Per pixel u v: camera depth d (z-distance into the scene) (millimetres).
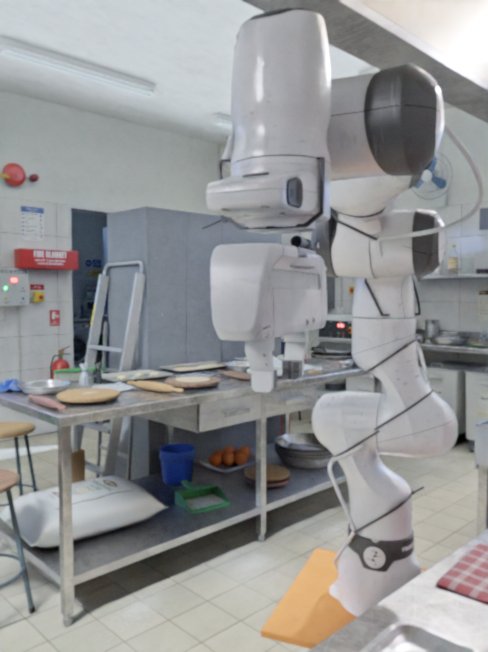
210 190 435
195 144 6261
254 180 421
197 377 2858
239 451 3603
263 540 2918
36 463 4281
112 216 3656
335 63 4239
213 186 435
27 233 4996
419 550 2824
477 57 1945
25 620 2217
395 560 986
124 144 5640
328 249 914
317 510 3348
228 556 2759
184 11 3461
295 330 496
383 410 982
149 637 2107
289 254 445
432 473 4041
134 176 5735
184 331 3618
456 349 4575
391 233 875
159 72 4410
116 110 5320
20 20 3574
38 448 4698
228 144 522
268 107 459
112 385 2792
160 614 2263
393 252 877
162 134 5951
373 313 972
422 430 952
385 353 968
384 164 527
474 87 1992
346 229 894
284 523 3158
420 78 503
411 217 878
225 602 2347
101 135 5460
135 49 3997
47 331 5163
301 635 945
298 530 3069
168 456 3195
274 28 457
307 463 3501
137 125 5735
